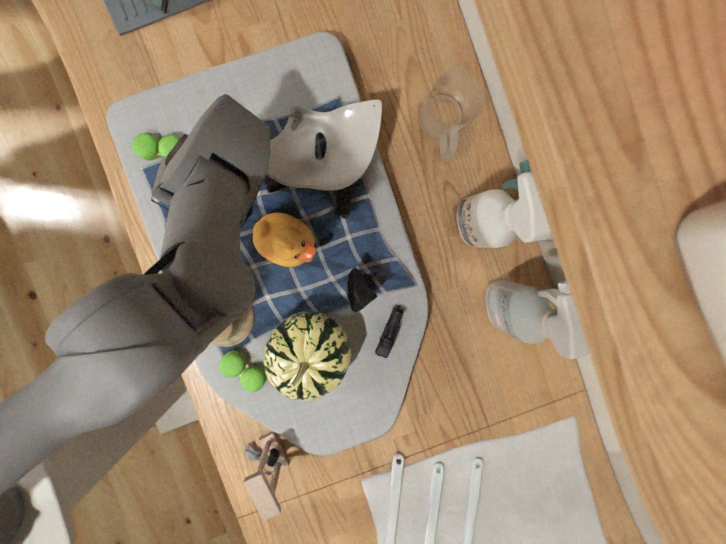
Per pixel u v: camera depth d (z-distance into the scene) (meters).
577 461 0.657
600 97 0.171
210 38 0.609
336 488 0.641
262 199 0.587
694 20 0.172
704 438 0.178
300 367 0.505
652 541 0.647
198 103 0.579
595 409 0.649
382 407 0.606
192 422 1.475
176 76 0.608
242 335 0.581
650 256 0.175
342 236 0.594
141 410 0.852
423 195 0.632
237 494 0.634
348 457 0.640
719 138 0.174
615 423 0.198
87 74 0.602
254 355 0.595
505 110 0.605
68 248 1.435
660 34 0.171
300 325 0.519
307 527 0.641
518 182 0.443
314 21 0.615
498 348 0.645
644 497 0.200
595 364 0.197
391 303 0.602
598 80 0.171
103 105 0.605
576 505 0.659
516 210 0.460
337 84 0.587
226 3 0.608
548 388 0.651
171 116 0.578
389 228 0.598
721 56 0.173
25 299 1.434
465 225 0.595
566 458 0.656
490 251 0.639
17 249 1.427
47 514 0.583
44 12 0.598
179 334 0.249
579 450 0.656
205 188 0.374
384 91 0.623
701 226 0.159
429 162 0.630
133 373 0.226
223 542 1.496
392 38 0.621
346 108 0.556
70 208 1.430
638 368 0.176
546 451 0.654
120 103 0.574
